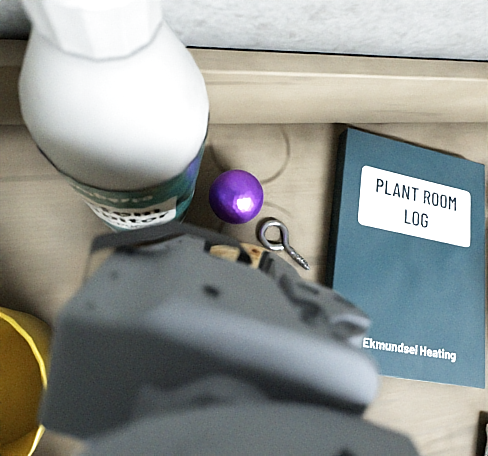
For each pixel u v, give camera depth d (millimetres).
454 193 311
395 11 216
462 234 304
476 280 298
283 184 292
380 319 272
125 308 62
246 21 209
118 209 160
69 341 60
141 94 101
